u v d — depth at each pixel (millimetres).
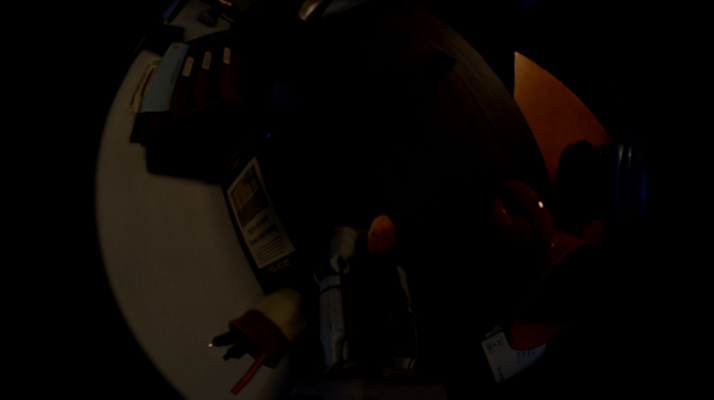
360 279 177
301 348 225
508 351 128
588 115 176
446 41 133
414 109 150
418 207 157
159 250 96
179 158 167
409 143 154
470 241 146
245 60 208
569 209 216
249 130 205
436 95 144
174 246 124
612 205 78
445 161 148
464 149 142
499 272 87
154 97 68
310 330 207
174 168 154
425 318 162
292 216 192
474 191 143
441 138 147
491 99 130
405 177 158
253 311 136
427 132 150
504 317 63
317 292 193
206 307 129
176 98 101
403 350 62
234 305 174
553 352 520
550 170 252
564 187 222
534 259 62
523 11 477
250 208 210
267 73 193
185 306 98
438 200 152
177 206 149
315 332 204
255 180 203
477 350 146
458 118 141
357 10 133
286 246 196
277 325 134
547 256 55
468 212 146
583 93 463
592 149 140
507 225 112
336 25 161
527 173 126
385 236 142
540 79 227
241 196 215
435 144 149
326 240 183
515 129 126
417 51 143
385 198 164
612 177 75
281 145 190
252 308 143
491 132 134
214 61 152
